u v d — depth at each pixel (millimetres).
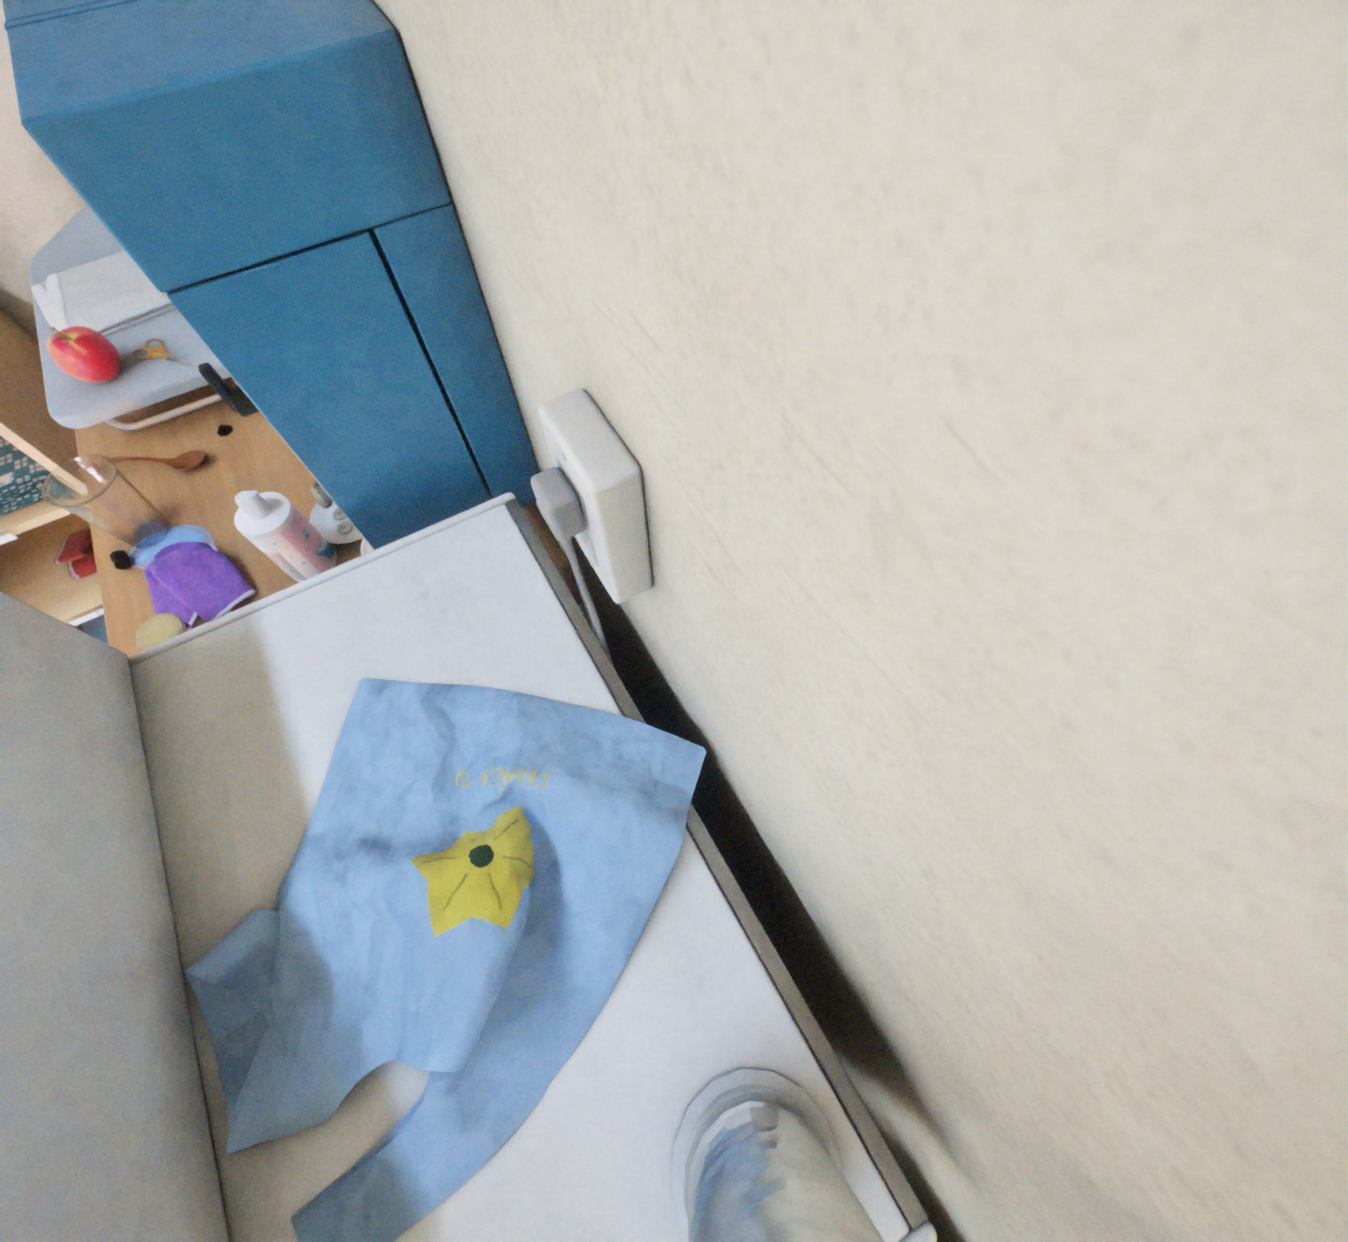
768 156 125
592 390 323
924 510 133
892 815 228
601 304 251
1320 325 64
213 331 398
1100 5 68
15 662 399
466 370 513
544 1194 354
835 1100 373
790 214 127
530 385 474
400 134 367
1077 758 126
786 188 125
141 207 335
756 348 162
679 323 196
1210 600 87
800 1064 381
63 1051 309
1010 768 148
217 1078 381
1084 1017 172
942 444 119
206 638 522
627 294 222
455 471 592
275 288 397
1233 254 67
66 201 1161
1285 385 69
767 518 205
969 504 120
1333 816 86
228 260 373
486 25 223
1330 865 89
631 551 360
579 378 336
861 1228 210
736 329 167
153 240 348
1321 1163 118
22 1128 276
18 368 1179
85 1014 329
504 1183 356
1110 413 87
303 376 449
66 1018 318
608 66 163
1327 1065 106
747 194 136
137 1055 345
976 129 86
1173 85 65
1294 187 61
